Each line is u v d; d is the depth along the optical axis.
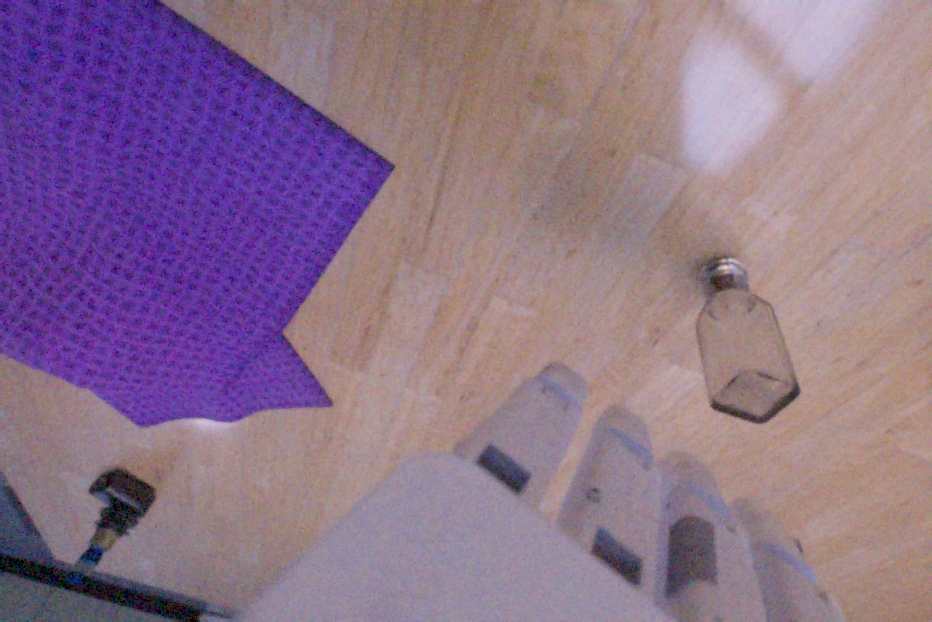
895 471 0.270
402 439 0.321
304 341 0.273
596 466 0.099
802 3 0.144
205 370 0.269
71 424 0.373
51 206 0.225
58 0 0.166
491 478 0.062
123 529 0.400
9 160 0.210
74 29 0.173
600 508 0.085
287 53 0.175
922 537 0.306
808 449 0.269
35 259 0.232
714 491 0.124
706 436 0.275
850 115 0.161
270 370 0.289
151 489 0.422
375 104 0.182
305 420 0.323
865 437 0.257
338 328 0.263
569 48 0.161
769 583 0.102
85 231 0.227
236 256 0.236
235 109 0.188
